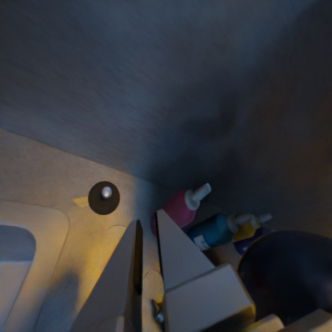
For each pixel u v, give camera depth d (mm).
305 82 186
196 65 164
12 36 136
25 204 188
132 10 128
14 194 187
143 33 140
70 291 177
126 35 141
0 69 156
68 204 220
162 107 201
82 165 263
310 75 179
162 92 185
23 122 206
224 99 197
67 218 209
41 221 189
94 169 274
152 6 127
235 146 270
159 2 125
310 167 340
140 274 57
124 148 258
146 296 227
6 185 186
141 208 299
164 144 256
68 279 181
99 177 273
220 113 214
